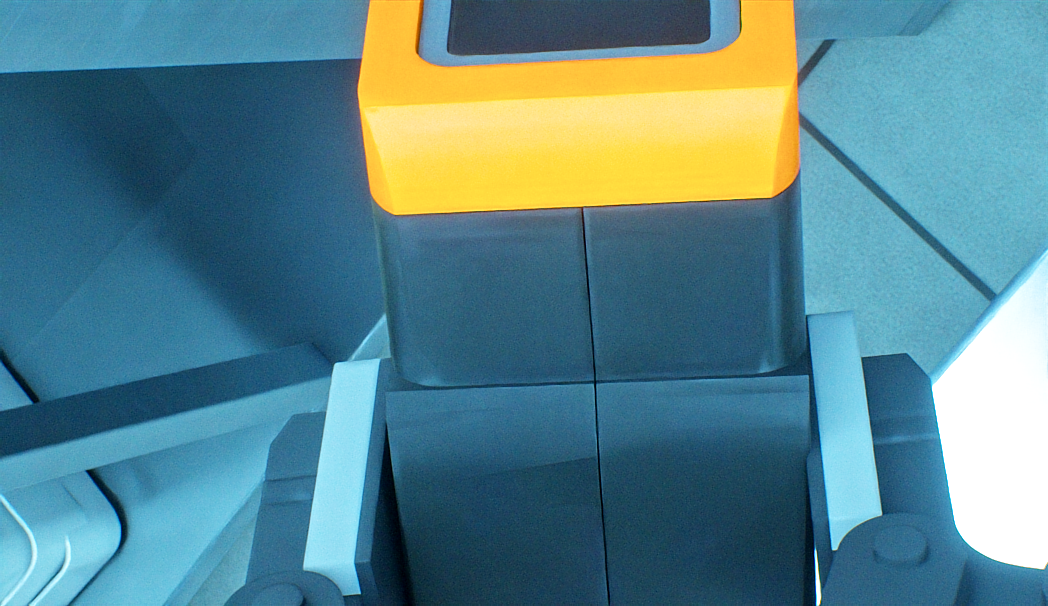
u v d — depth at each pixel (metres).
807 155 1.655
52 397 1.694
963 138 1.608
